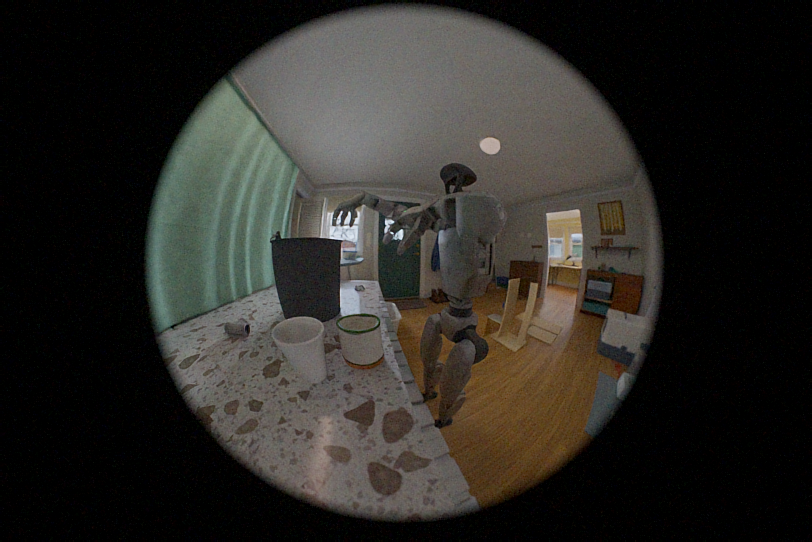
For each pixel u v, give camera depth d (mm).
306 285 328
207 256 167
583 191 885
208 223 157
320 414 87
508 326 1223
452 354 358
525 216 2566
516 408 337
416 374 878
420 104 707
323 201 2008
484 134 955
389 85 487
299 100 403
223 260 259
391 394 151
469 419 388
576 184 901
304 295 326
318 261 352
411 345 1314
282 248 287
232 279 311
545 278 2067
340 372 186
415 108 764
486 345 337
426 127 1039
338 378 170
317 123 765
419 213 364
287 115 496
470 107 635
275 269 299
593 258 902
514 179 1706
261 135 273
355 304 566
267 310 343
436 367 565
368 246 2616
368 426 87
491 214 145
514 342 1026
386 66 301
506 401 423
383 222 2653
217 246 222
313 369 139
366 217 2564
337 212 559
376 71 338
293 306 312
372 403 129
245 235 401
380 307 551
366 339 206
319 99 480
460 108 680
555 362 514
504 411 356
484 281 374
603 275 616
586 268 1054
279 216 748
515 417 280
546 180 1293
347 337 200
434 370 559
